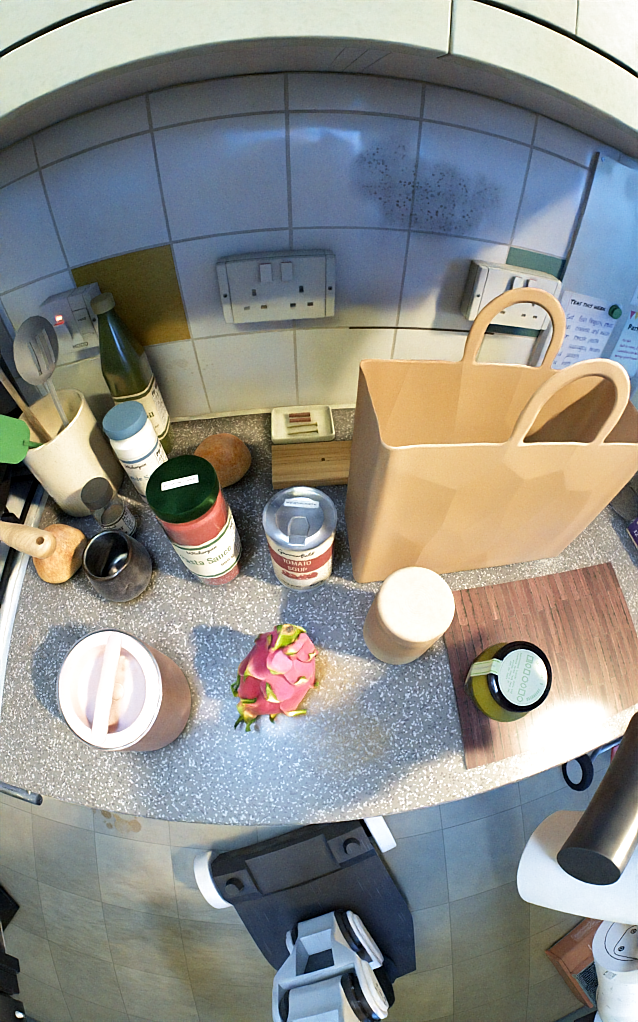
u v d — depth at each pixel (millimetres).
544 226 361
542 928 574
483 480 298
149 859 808
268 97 237
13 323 403
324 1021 188
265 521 380
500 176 311
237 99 235
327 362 558
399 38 64
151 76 154
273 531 374
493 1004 374
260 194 338
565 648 390
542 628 407
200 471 342
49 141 215
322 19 57
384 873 709
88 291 374
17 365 283
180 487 331
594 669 369
